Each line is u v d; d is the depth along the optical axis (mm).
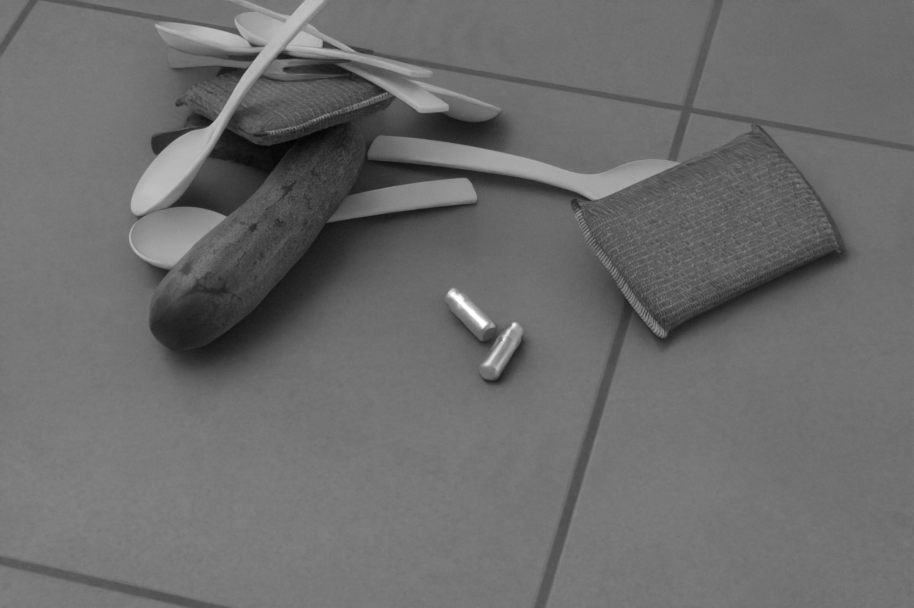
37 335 1098
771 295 1119
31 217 1160
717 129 1211
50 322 1105
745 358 1087
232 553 1000
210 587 987
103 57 1255
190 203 1168
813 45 1263
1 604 980
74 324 1104
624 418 1059
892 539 1006
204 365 1084
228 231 1085
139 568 994
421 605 980
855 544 1004
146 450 1044
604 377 1078
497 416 1060
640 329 1102
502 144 1202
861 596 983
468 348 1092
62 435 1051
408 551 1001
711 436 1051
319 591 985
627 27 1275
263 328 1102
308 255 1139
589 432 1053
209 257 1074
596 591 985
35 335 1098
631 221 1112
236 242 1080
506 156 1179
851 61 1253
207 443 1047
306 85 1156
